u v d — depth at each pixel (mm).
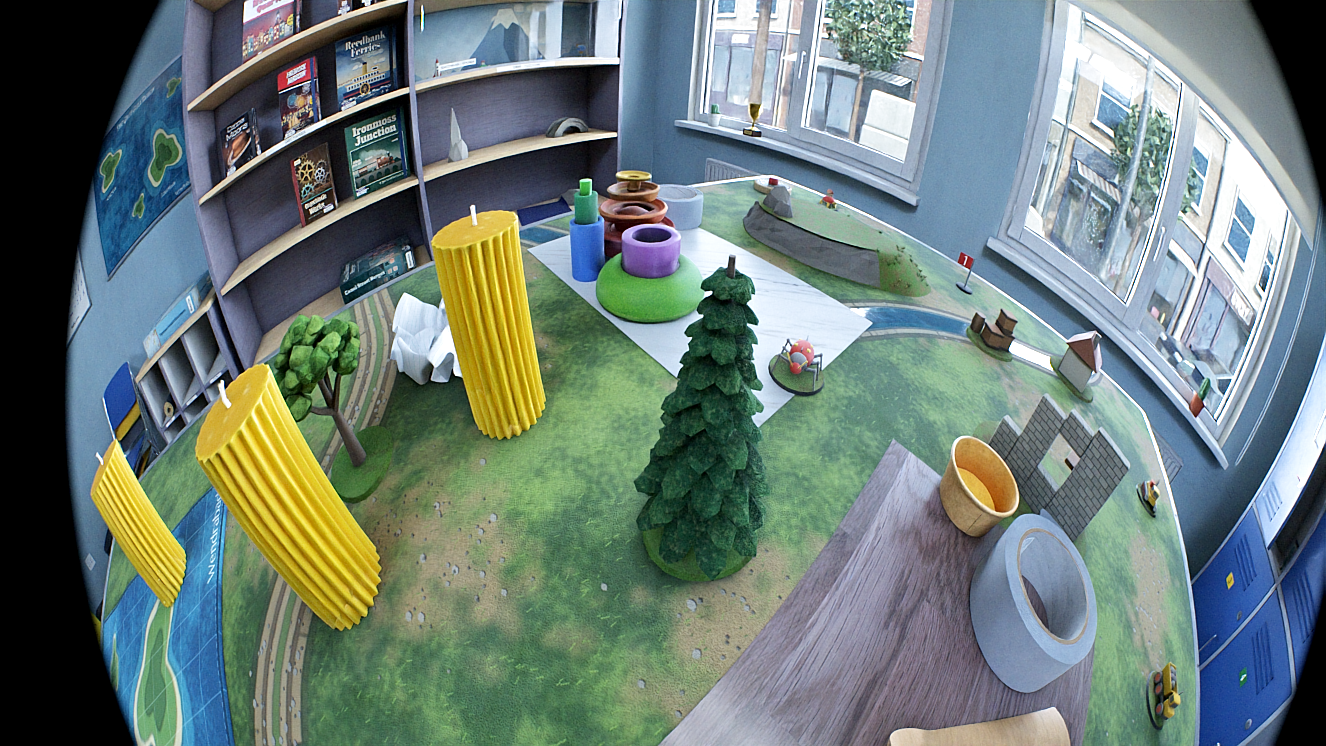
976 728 148
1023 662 153
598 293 417
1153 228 625
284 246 780
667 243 397
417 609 174
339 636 141
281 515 100
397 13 803
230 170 458
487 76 1347
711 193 821
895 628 203
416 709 134
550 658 177
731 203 777
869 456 308
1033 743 126
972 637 194
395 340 312
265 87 493
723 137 2001
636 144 2327
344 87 790
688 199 603
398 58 1000
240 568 125
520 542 222
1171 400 653
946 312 546
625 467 276
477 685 156
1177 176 438
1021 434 278
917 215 1420
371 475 225
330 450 234
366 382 299
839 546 245
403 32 919
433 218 1562
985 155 1089
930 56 1085
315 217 927
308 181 831
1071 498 224
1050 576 201
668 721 163
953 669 180
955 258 1361
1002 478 263
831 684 180
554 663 175
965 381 410
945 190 1280
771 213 605
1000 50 839
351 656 137
